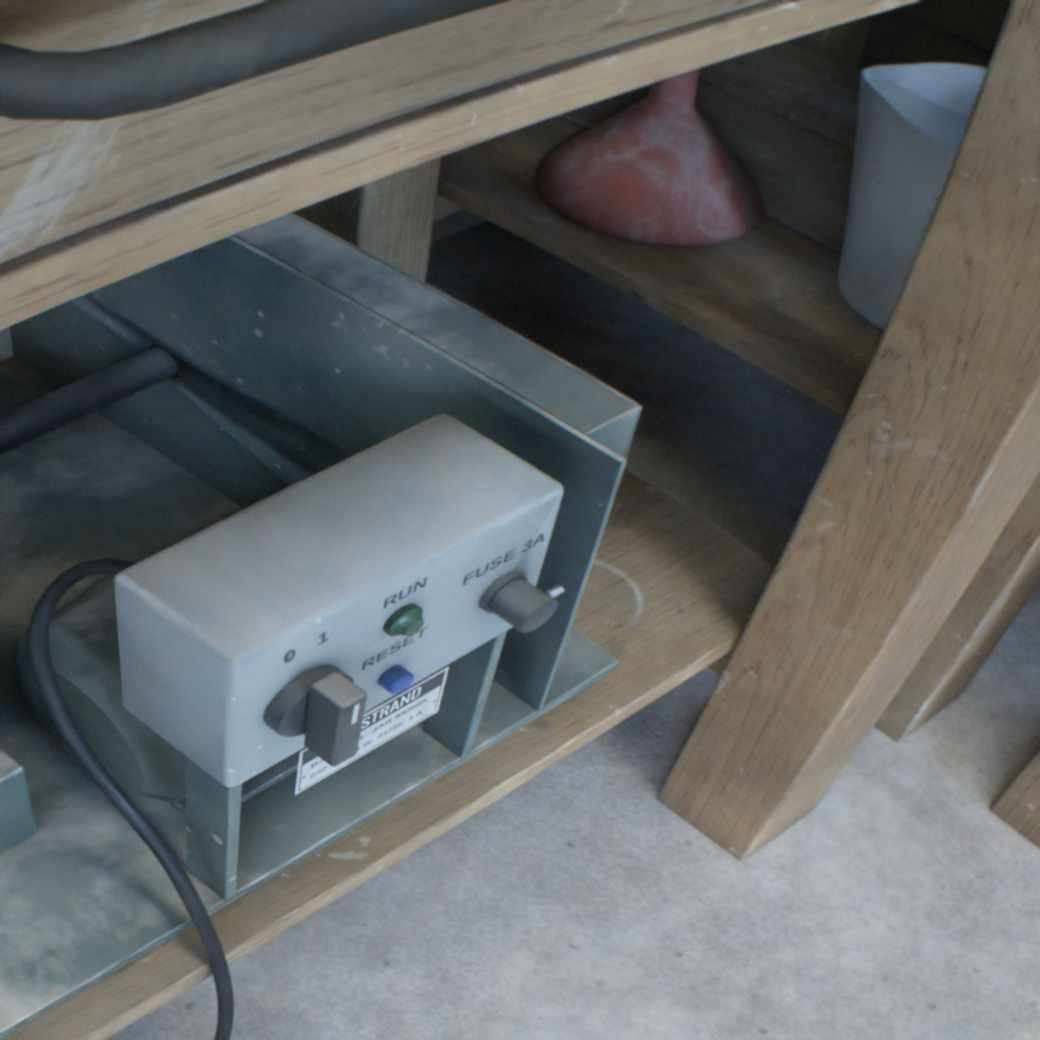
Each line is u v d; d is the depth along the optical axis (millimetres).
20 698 832
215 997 979
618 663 836
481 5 186
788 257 1055
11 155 212
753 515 1175
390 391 717
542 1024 962
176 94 172
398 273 702
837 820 1031
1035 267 551
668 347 1278
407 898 1011
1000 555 873
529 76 262
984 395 619
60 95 168
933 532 700
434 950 991
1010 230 547
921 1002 958
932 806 1034
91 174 224
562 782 1053
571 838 1030
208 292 765
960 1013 953
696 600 885
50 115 172
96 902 769
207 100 223
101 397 826
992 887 999
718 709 925
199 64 170
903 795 1040
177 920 762
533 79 262
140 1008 767
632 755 1063
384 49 234
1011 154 519
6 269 233
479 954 989
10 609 863
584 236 1066
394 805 819
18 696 833
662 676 858
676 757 1061
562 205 1072
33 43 196
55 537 890
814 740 875
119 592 595
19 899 771
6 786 731
